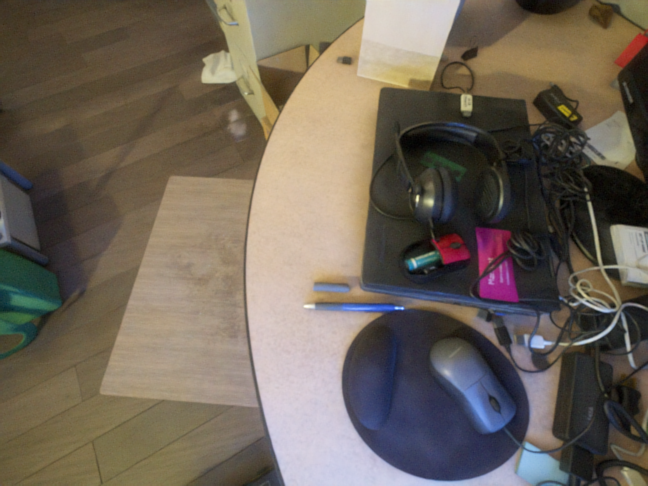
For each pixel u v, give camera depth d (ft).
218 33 6.424
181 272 4.287
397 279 1.494
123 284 4.231
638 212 1.745
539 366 1.479
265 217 1.827
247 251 1.739
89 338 3.946
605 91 2.225
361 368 1.435
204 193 4.814
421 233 1.594
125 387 3.703
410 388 1.436
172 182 4.903
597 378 1.357
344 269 1.691
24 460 3.418
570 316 1.471
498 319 1.555
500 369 1.466
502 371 1.463
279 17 3.718
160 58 6.118
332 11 3.982
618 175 1.878
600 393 1.345
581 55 2.384
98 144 5.240
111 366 3.800
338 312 1.596
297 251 1.736
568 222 1.759
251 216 1.830
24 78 5.915
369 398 1.383
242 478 3.336
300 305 1.611
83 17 6.680
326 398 1.434
